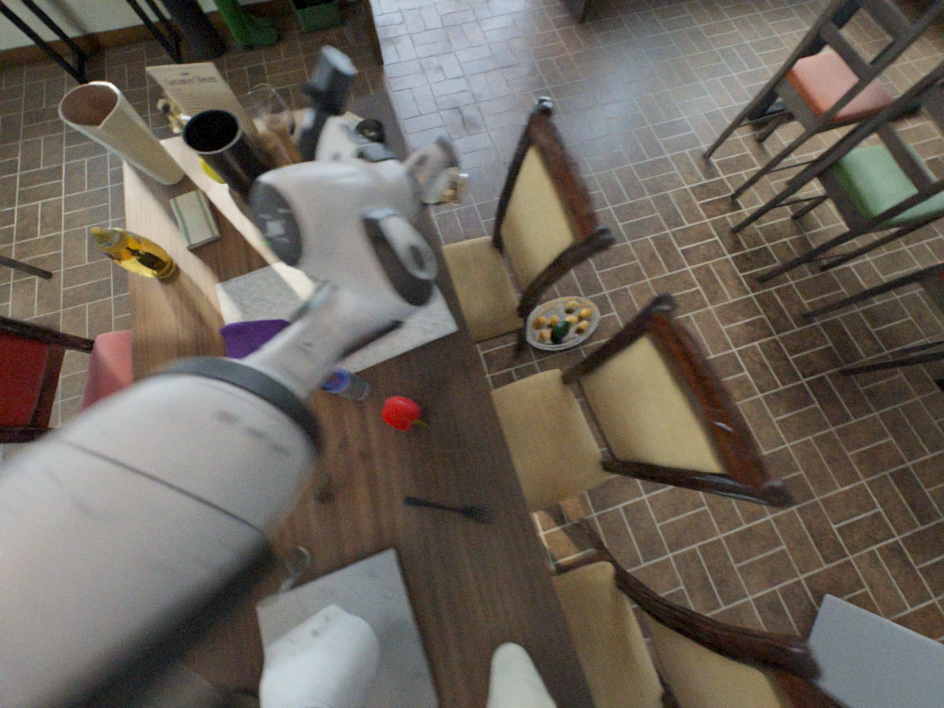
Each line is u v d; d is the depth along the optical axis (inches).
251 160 28.91
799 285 65.26
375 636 23.04
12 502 4.20
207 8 79.79
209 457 5.44
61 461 4.63
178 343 29.38
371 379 28.70
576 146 74.17
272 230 9.94
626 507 53.77
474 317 42.32
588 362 33.04
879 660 41.27
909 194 48.66
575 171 27.03
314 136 14.40
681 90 79.25
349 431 27.47
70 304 62.29
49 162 71.21
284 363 11.12
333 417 27.77
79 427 5.14
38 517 4.15
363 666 20.92
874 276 66.01
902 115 77.91
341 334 13.81
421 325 29.93
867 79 46.95
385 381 28.66
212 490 5.34
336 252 10.31
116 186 69.72
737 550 52.24
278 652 22.53
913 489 55.06
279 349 11.30
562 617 24.05
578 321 62.56
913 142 75.68
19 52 76.96
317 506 25.88
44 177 70.13
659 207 69.93
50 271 64.12
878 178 49.47
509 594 24.40
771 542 52.61
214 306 30.39
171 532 4.83
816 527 53.29
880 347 61.89
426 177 15.26
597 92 78.74
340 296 12.51
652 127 75.97
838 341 62.12
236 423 5.95
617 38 83.92
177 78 27.26
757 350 61.43
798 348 61.64
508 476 26.66
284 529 25.41
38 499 4.26
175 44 78.39
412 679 22.50
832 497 54.57
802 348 61.65
